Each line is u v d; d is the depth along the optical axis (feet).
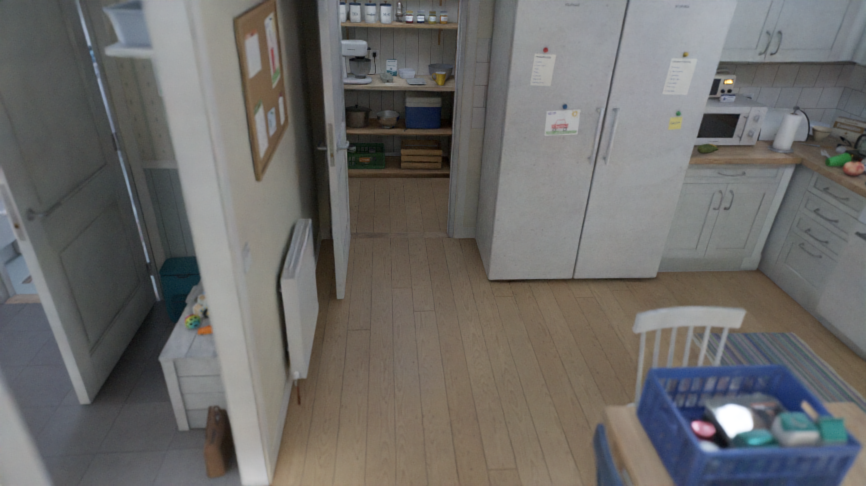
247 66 6.487
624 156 11.098
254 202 6.978
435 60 17.450
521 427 8.834
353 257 13.271
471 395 9.405
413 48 17.221
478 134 12.969
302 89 11.190
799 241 11.890
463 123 12.773
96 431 8.533
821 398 9.661
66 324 8.295
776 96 13.067
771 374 5.766
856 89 12.809
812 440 4.870
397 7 16.325
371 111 18.099
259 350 7.198
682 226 12.375
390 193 16.634
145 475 7.879
